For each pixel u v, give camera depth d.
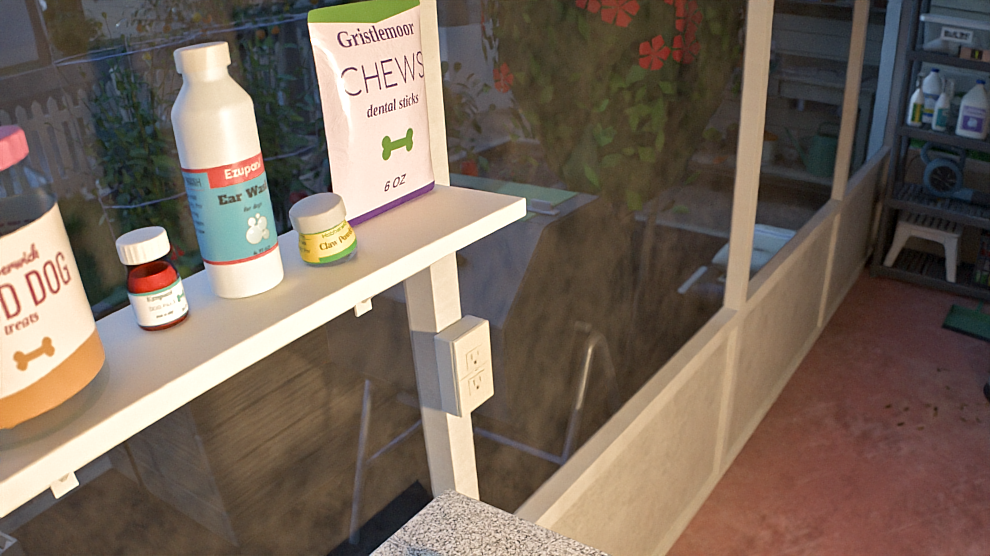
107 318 0.544
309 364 2.243
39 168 5.100
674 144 1.496
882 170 3.749
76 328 0.409
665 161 1.483
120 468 2.498
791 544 2.181
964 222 3.372
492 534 0.967
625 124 1.297
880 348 3.150
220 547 2.211
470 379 0.988
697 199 1.688
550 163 1.136
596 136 1.226
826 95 2.436
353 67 0.600
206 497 2.149
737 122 1.767
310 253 0.596
